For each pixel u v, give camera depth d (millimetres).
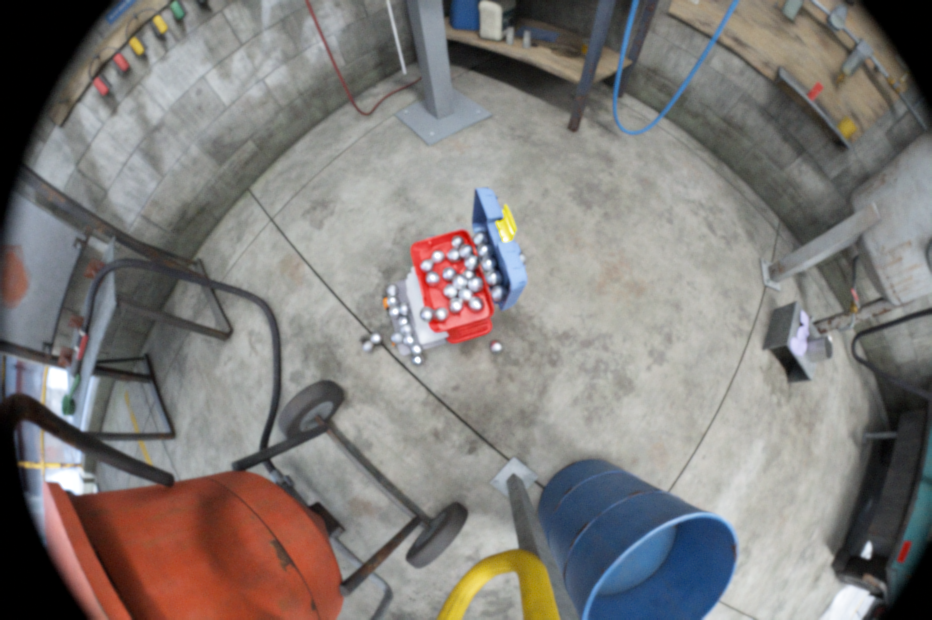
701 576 379
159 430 878
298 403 702
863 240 445
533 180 1141
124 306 442
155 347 989
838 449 791
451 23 1110
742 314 996
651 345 973
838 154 546
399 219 1103
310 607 257
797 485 782
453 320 802
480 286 770
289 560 285
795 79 487
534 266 1046
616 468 754
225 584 161
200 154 810
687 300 1012
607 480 642
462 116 1234
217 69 581
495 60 1404
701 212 1116
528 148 1188
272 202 1159
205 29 378
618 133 1227
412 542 821
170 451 856
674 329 986
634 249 1063
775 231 1109
